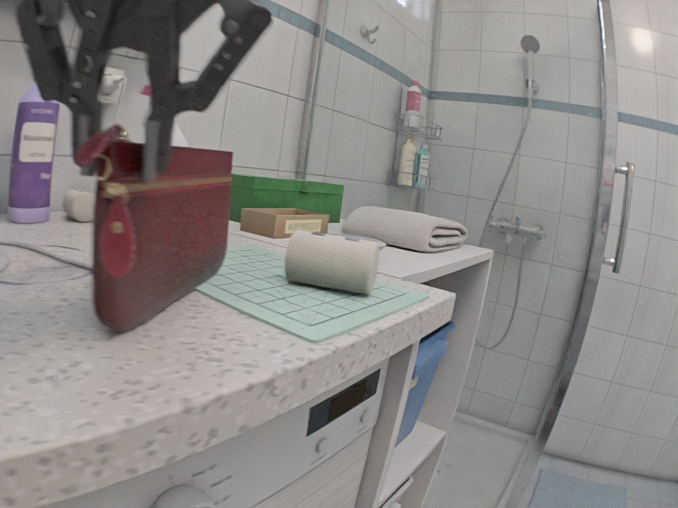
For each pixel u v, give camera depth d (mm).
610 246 1268
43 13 132
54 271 296
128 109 693
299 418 317
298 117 1080
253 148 979
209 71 171
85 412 132
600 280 1298
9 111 493
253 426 194
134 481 191
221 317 268
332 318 289
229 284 339
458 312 842
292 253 353
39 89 151
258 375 196
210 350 216
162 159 200
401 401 438
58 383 145
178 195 260
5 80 469
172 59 160
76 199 522
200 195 296
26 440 102
